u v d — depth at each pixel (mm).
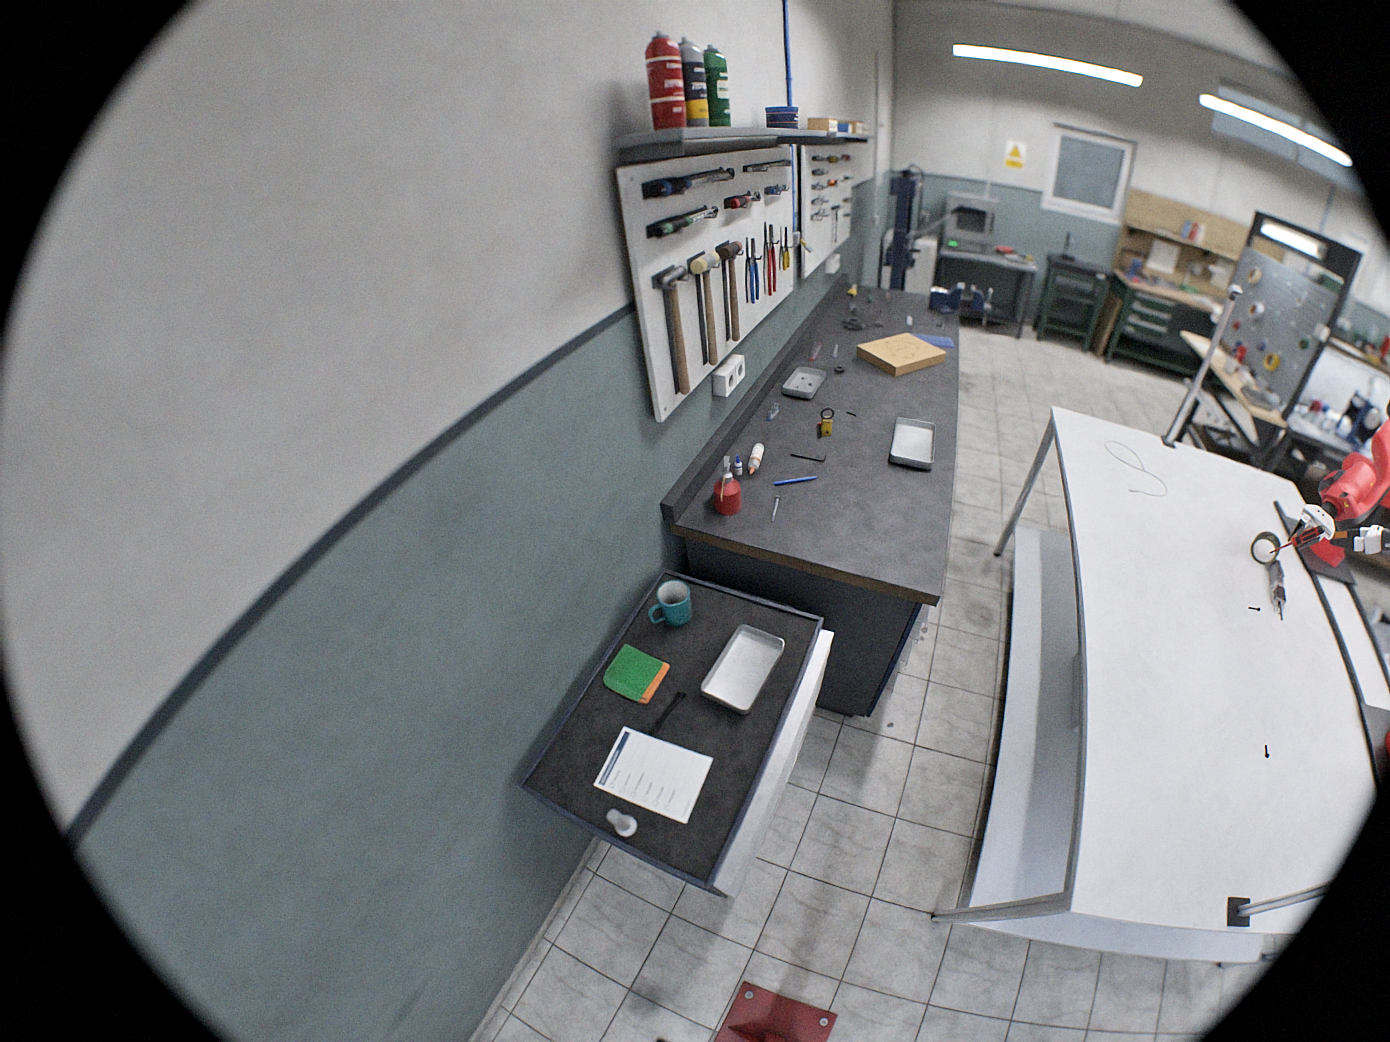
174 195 225
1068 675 1496
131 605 268
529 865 1053
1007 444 2954
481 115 496
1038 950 970
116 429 239
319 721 495
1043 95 2990
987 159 3680
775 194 1360
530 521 847
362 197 405
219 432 339
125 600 262
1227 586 949
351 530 517
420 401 575
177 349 279
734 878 755
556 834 1161
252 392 364
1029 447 2914
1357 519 605
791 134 1088
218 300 303
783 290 1734
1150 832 586
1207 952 639
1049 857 1046
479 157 524
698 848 785
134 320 232
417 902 679
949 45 3069
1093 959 885
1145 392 3440
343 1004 479
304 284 383
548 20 507
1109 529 1177
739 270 1324
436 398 598
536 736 996
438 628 686
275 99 268
